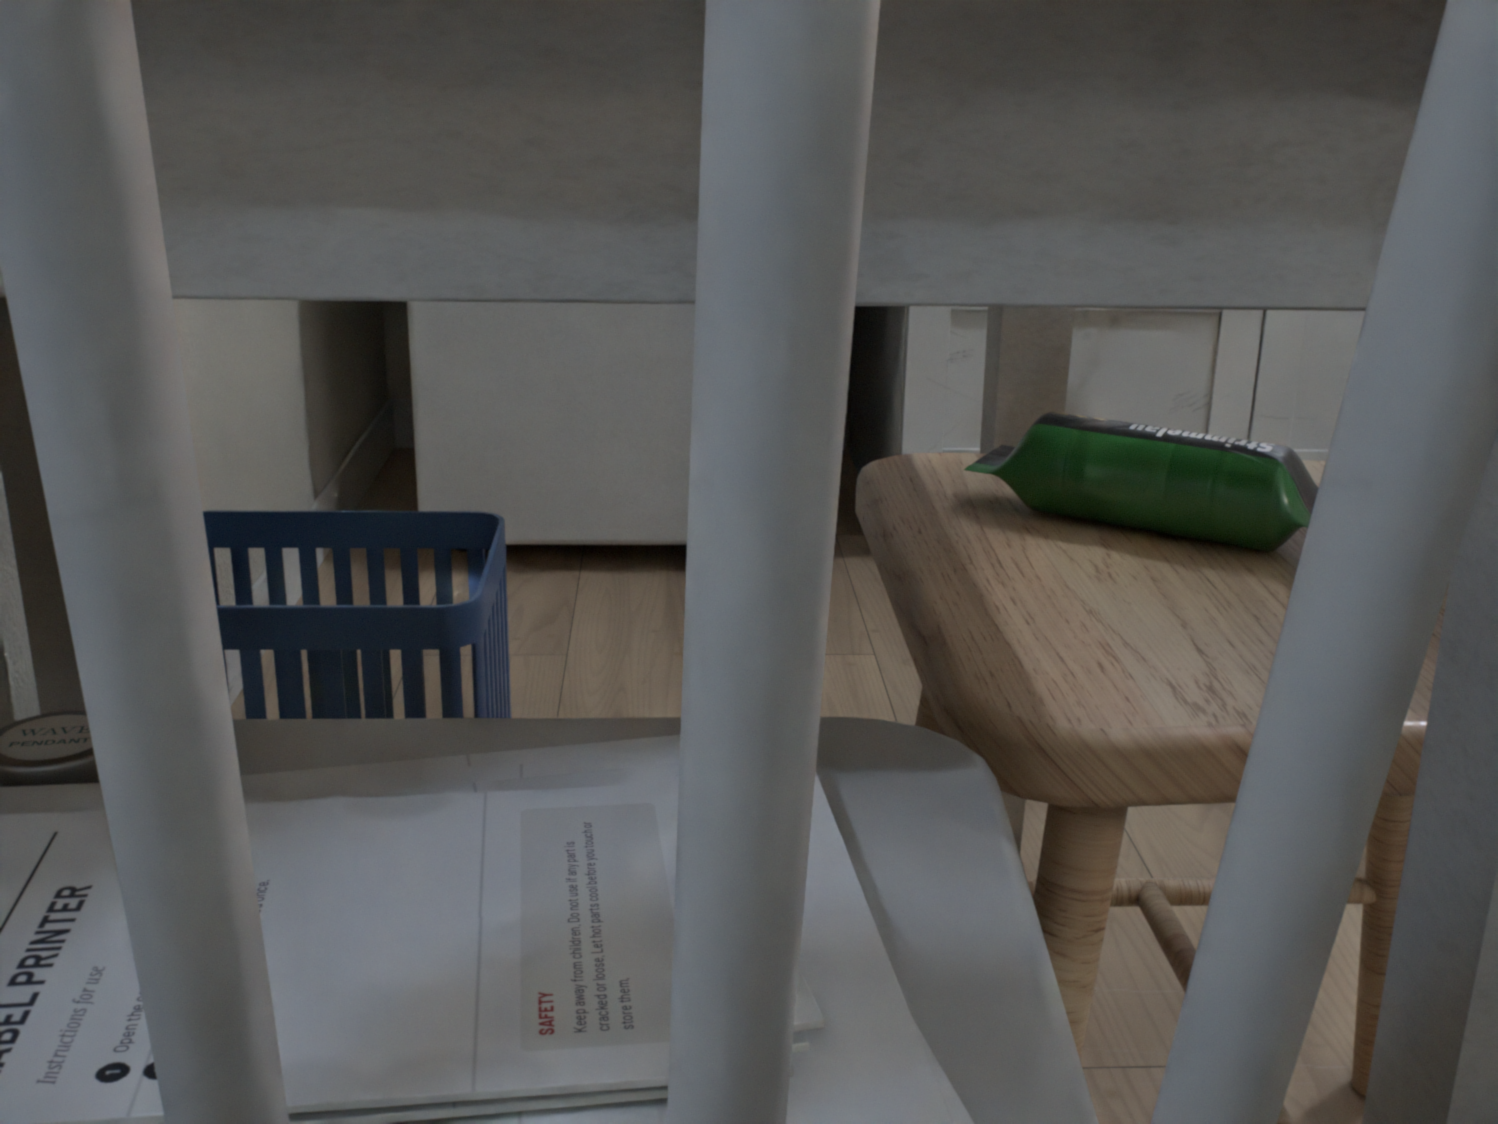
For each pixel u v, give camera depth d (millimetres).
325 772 504
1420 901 459
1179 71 358
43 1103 332
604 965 384
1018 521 812
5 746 503
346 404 2297
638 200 361
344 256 362
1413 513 150
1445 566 154
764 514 149
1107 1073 1109
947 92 357
